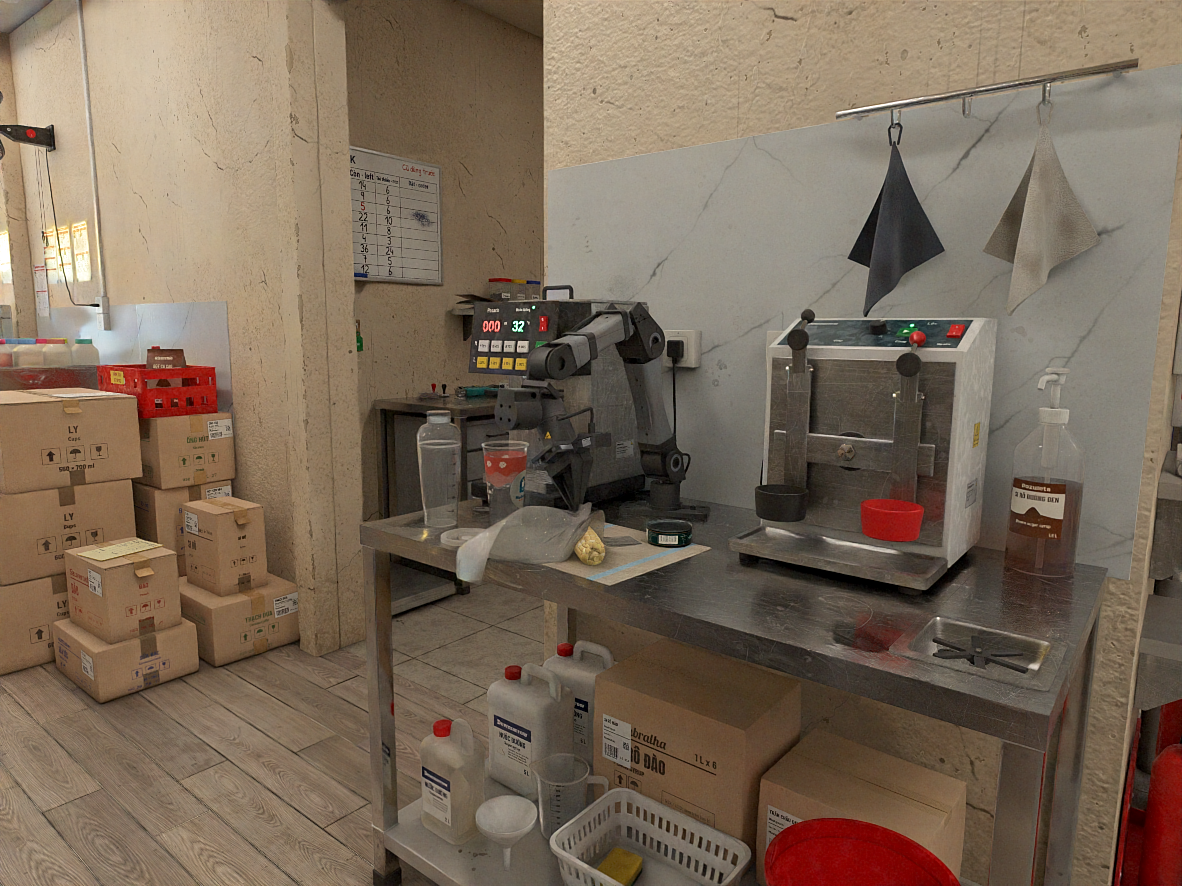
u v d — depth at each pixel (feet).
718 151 5.417
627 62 5.828
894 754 5.102
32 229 14.646
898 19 4.593
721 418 5.636
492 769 5.800
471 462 11.265
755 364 5.416
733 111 5.326
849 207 4.884
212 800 6.297
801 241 5.107
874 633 3.232
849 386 4.174
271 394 9.697
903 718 5.038
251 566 9.270
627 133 5.897
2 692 8.128
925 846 4.040
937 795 4.488
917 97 4.423
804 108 5.010
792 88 5.046
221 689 8.233
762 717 4.821
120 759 6.884
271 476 9.923
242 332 9.990
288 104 8.178
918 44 4.539
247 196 9.539
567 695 5.635
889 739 5.113
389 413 12.397
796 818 4.510
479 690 8.254
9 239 14.592
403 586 10.800
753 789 4.792
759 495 4.197
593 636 6.688
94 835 5.851
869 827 4.056
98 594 8.004
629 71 5.825
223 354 10.354
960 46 4.401
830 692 5.343
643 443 5.196
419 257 12.519
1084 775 4.408
